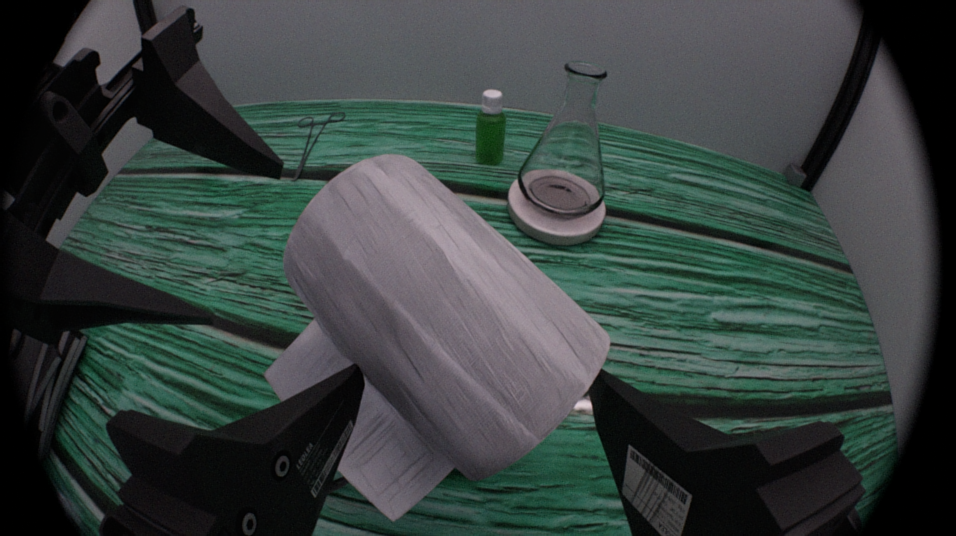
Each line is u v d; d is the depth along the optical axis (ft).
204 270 1.021
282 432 0.237
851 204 1.079
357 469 0.496
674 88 1.378
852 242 1.074
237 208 1.210
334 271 0.349
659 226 1.173
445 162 1.362
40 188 0.206
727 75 1.234
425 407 0.338
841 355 0.812
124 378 0.747
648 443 0.256
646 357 0.867
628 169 1.377
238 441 0.188
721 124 1.434
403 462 0.501
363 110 1.653
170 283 0.982
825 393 0.737
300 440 0.260
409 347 0.327
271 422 0.246
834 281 1.026
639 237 1.135
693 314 0.947
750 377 0.808
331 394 0.315
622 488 0.287
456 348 0.316
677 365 0.848
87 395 0.677
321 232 0.352
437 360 0.319
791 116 1.242
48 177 0.200
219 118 0.336
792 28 0.910
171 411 0.716
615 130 1.579
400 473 0.496
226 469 0.172
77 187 0.264
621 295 0.990
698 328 0.916
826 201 1.284
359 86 1.688
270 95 1.773
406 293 0.329
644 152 1.472
